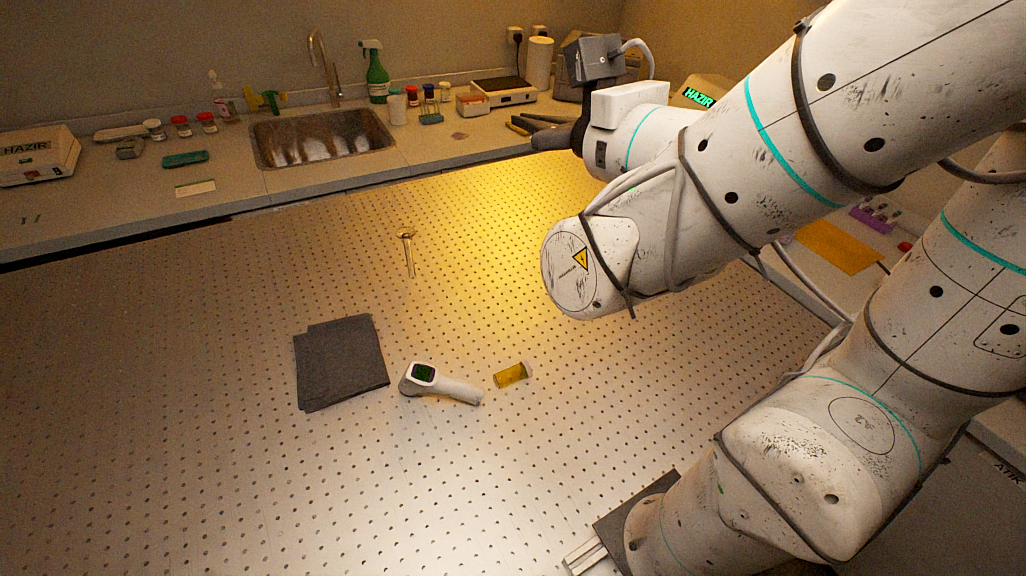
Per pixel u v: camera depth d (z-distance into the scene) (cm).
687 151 27.3
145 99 143.6
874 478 28.9
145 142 139.5
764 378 89.6
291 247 107.5
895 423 31.5
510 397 81.7
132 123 144.0
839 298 110.2
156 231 173.5
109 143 137.5
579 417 79.8
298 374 80.8
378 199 125.7
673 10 189.4
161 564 58.2
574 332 94.7
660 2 193.9
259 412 75.5
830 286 113.4
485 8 180.9
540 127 55.4
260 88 158.9
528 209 127.8
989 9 15.3
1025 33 15.0
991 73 16.2
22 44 120.4
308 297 95.9
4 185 115.4
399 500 66.9
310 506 65.2
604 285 34.4
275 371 81.7
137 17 129.3
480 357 87.9
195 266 100.1
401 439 74.1
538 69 192.2
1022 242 21.8
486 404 80.3
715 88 150.7
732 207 25.7
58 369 78.1
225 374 80.7
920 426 31.7
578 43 44.9
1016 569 90.0
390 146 149.2
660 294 41.0
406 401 79.4
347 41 163.2
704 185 26.2
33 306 87.9
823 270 118.2
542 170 145.3
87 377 77.4
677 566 50.9
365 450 72.2
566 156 154.0
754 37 162.4
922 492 103.0
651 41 205.4
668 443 77.4
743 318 101.9
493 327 93.9
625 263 32.9
